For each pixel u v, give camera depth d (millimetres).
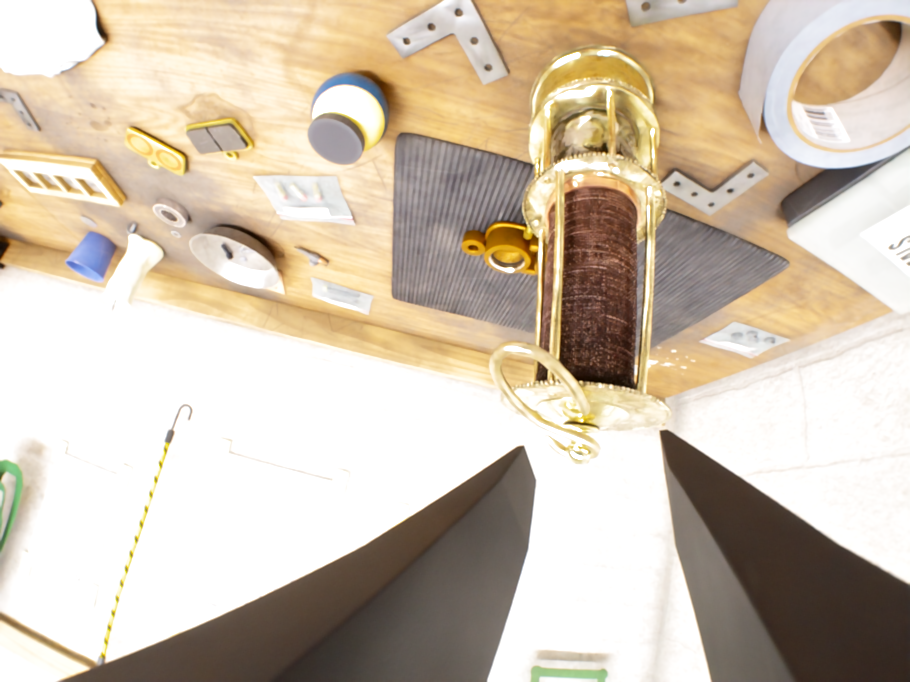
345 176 348
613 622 589
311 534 571
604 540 636
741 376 586
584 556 622
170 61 243
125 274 508
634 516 658
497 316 548
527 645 561
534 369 183
